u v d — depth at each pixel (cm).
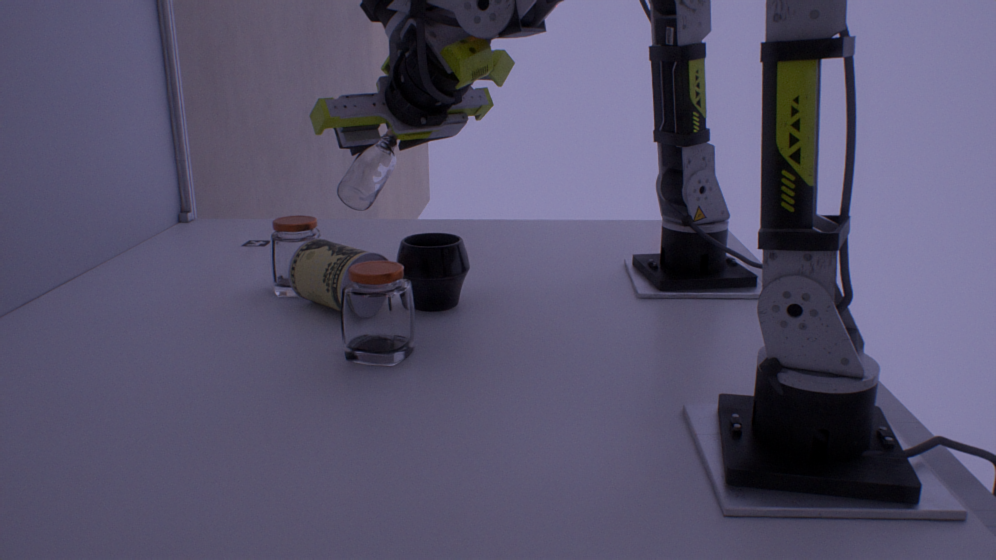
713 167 112.7
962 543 57.8
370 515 61.5
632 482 65.9
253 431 74.7
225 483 66.1
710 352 92.7
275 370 88.4
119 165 136.1
